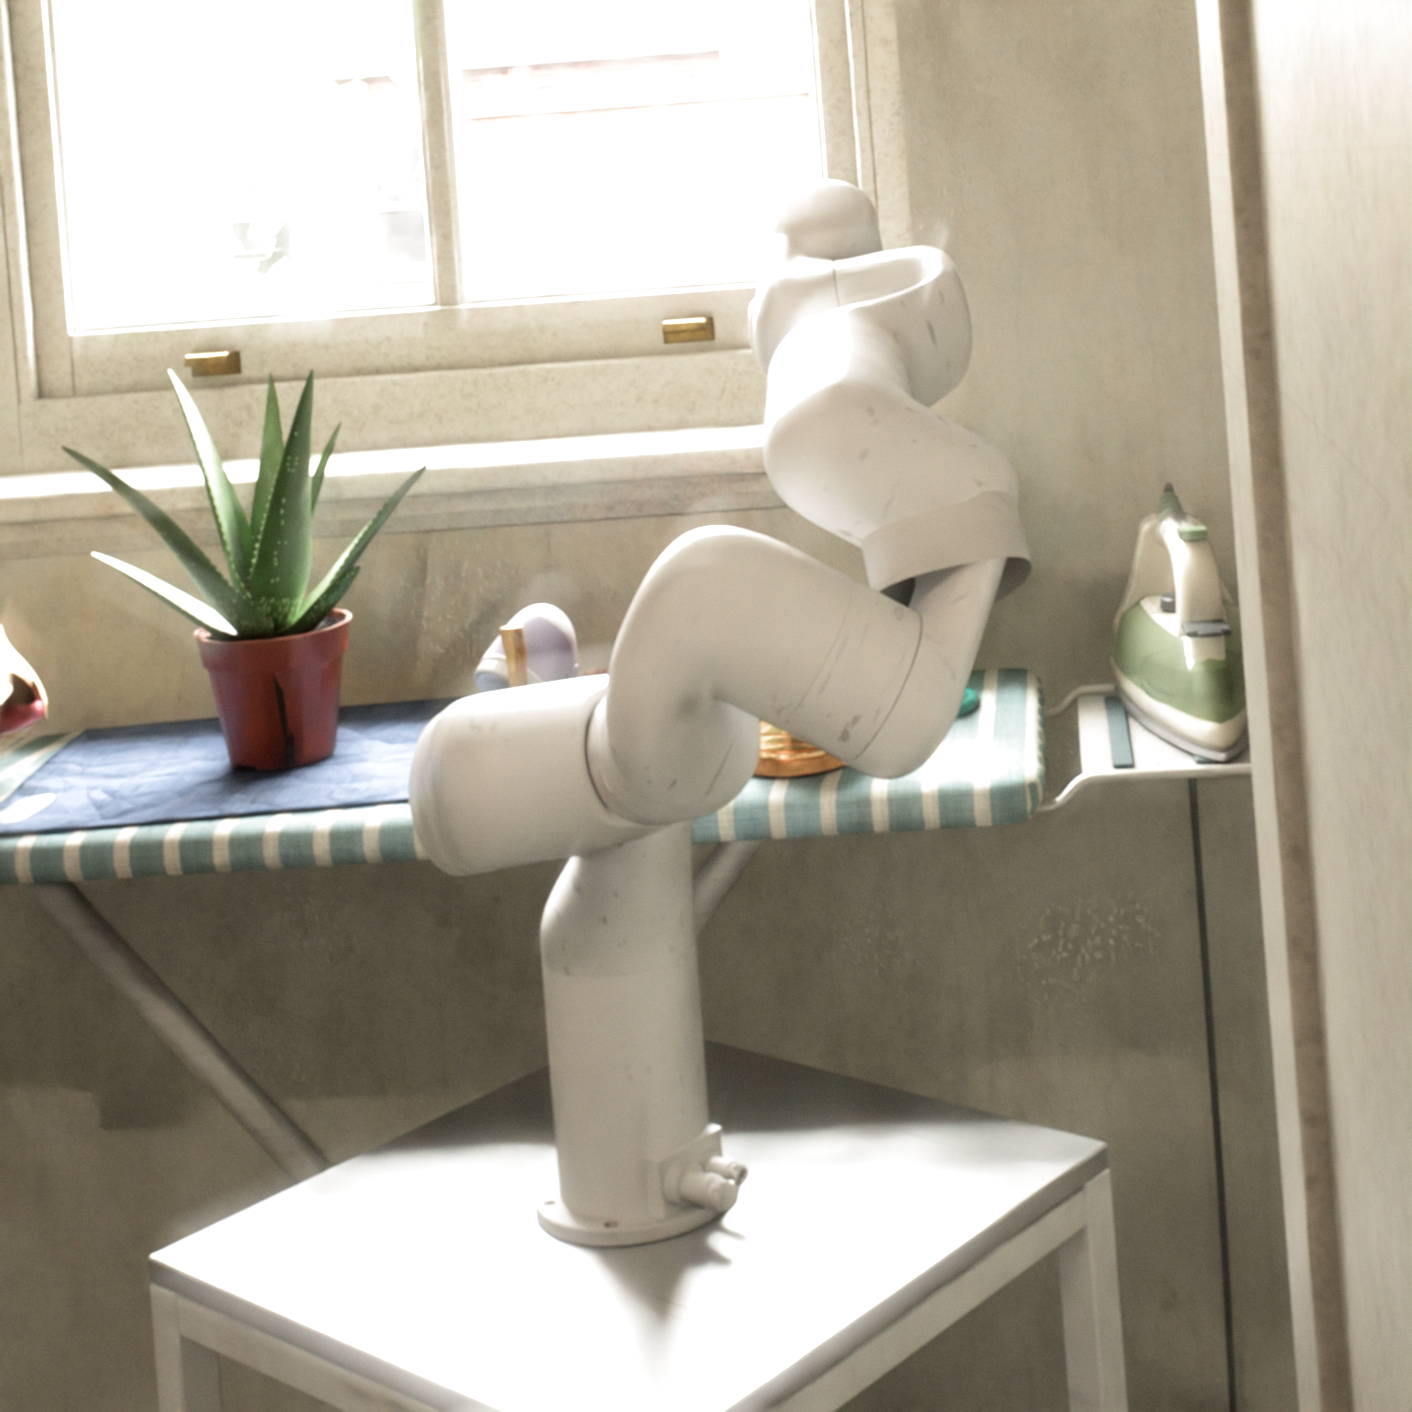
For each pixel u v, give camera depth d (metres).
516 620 1.715
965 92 1.963
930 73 1.964
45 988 2.018
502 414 2.100
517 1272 1.310
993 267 1.965
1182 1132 1.972
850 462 1.179
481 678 1.702
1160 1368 1.976
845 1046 1.984
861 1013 1.983
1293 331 0.567
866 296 1.437
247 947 2.009
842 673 1.116
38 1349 2.025
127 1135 2.017
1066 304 1.963
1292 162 0.542
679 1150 1.355
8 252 2.120
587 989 1.347
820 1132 1.469
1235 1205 1.971
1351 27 0.426
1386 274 0.352
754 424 2.076
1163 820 1.967
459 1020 2.001
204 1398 1.361
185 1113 2.014
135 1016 2.015
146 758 1.806
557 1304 1.269
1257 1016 1.966
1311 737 0.597
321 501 1.962
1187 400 1.959
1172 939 1.969
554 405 2.097
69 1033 2.018
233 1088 1.783
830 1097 1.523
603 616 1.987
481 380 2.100
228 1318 1.318
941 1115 1.481
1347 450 0.478
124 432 2.117
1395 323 0.346
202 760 1.785
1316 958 0.629
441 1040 2.002
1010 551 1.180
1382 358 0.363
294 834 1.584
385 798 1.625
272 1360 1.291
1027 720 1.733
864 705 1.119
